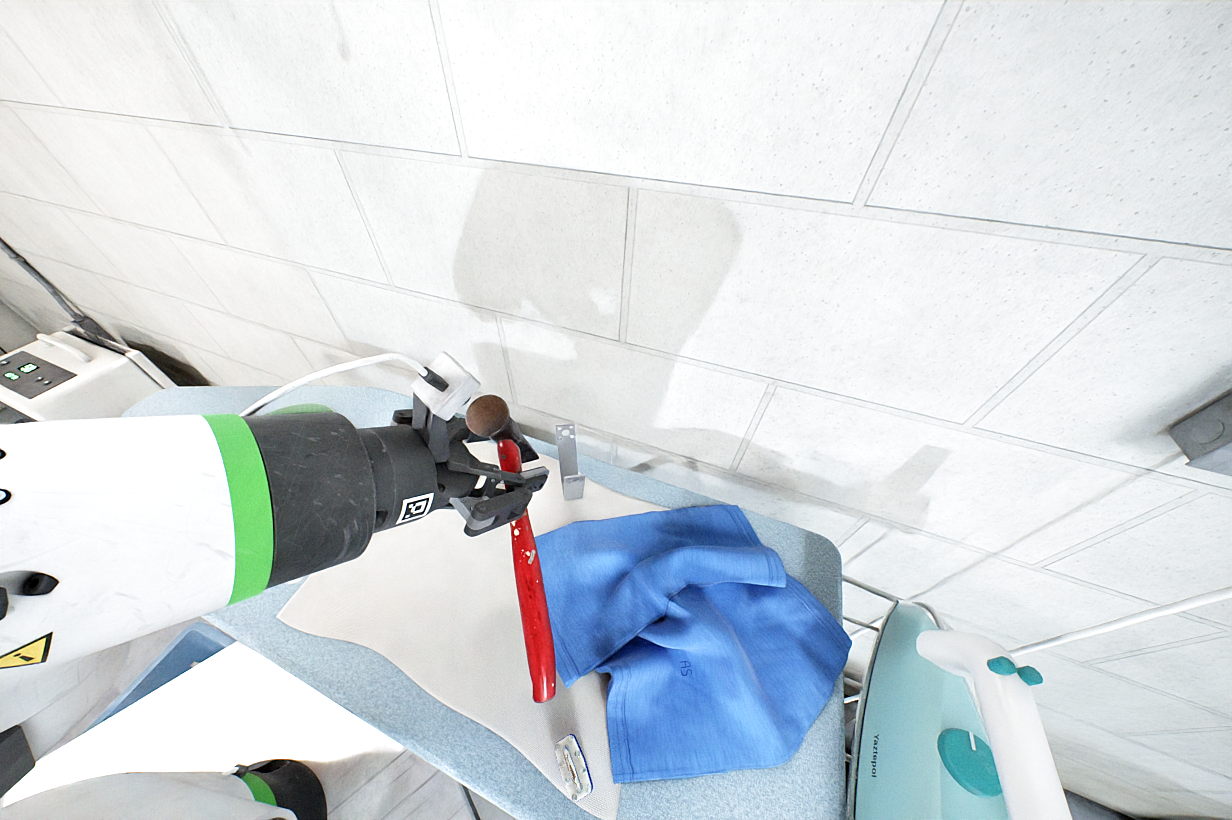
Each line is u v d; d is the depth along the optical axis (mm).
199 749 440
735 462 619
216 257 804
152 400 671
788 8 275
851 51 277
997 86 263
